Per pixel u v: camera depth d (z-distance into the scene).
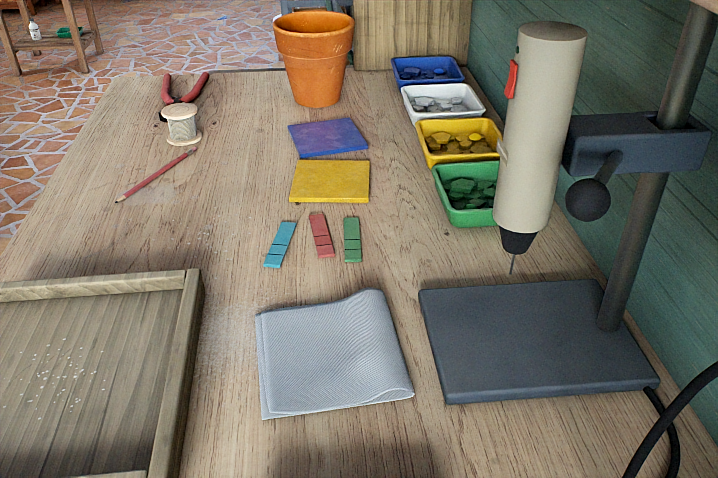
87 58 3.973
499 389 0.552
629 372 0.567
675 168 0.491
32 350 0.590
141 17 4.724
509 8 0.973
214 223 0.797
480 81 1.159
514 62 0.450
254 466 0.506
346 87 1.171
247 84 1.187
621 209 0.656
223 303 0.670
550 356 0.584
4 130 3.109
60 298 0.652
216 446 0.522
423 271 0.713
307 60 1.027
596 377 0.563
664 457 0.510
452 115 1.002
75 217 0.811
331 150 0.947
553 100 0.445
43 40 3.790
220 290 0.688
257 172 0.906
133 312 0.633
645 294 0.618
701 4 0.159
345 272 0.713
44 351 0.589
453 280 0.700
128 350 0.589
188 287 0.637
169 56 3.993
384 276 0.706
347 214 0.813
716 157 0.498
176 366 0.548
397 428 0.536
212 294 0.683
